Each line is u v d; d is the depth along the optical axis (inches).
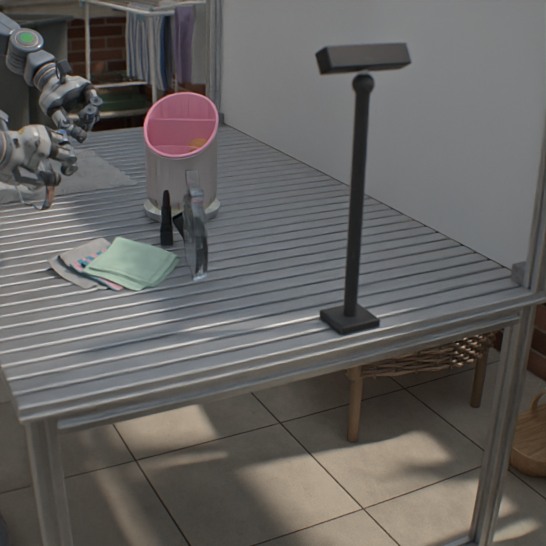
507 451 52.64
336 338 42.02
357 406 80.21
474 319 45.93
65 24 135.00
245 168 70.87
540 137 46.71
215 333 42.25
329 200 63.09
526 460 74.55
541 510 71.70
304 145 72.26
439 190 56.24
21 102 128.40
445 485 75.38
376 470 77.56
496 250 51.93
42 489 37.37
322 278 49.12
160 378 37.95
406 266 51.63
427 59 54.88
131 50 144.54
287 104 73.80
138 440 81.30
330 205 61.96
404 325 43.78
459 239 55.16
